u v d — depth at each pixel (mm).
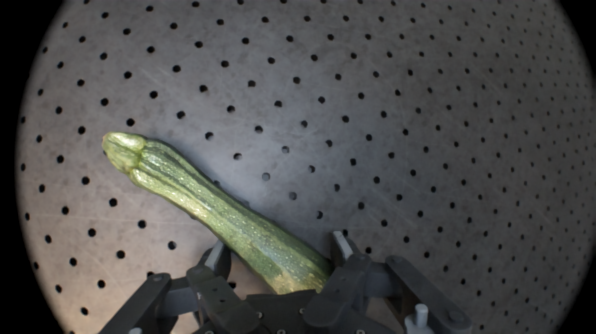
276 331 87
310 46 209
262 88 196
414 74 230
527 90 268
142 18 179
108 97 169
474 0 263
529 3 293
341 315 87
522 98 265
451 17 250
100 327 152
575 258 270
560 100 285
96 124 165
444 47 243
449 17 249
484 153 242
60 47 162
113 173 165
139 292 107
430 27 241
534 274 247
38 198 150
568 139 283
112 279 158
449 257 221
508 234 241
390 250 208
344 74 213
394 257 133
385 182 213
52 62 159
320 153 202
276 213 189
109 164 165
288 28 206
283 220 190
